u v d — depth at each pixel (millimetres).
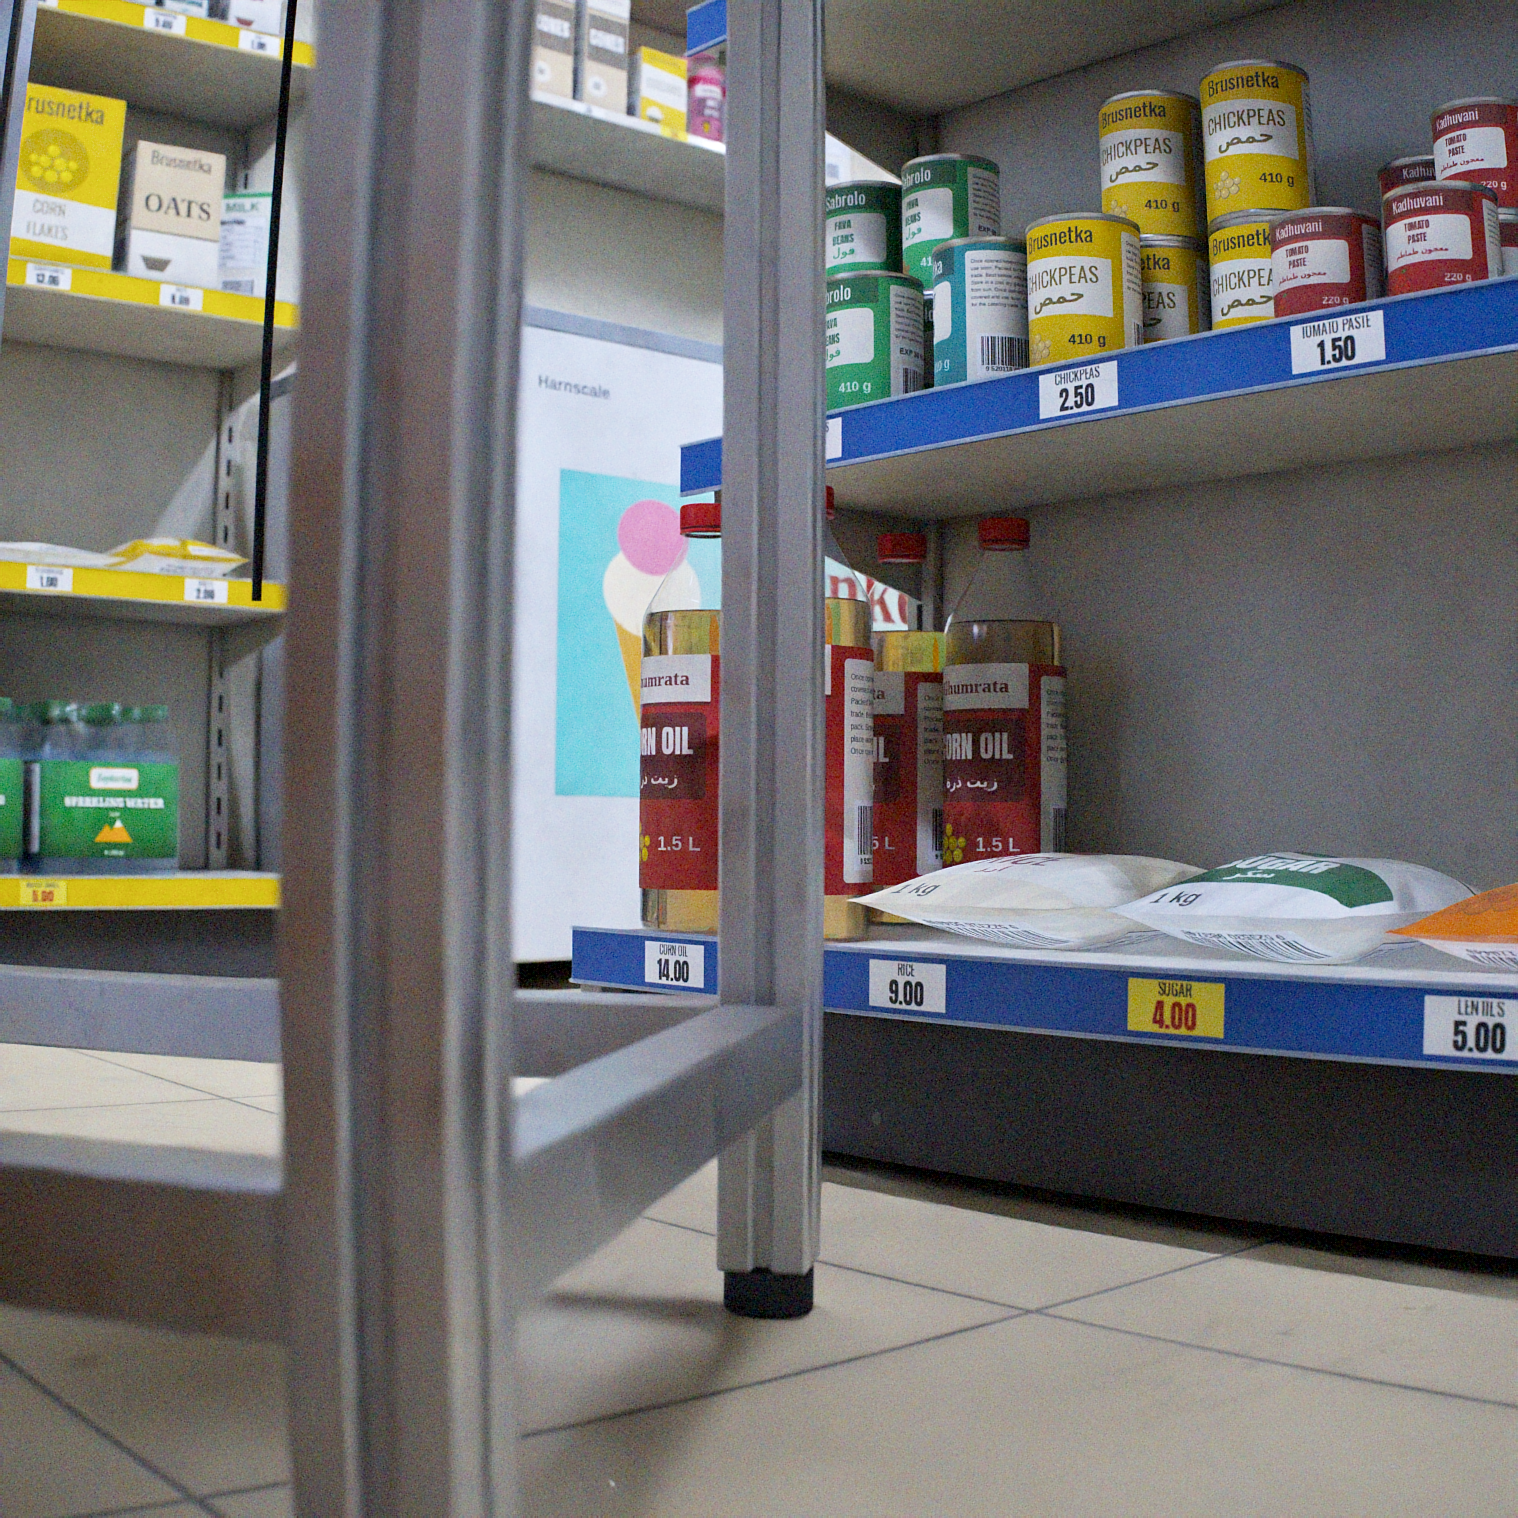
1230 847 1334
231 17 2457
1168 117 1228
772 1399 686
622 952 1291
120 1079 1491
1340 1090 902
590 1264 907
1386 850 1237
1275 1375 700
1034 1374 715
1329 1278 855
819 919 835
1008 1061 1066
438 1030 379
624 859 2487
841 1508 567
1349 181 1267
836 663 1224
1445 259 970
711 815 1296
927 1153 1110
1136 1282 864
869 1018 1151
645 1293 850
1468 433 1152
